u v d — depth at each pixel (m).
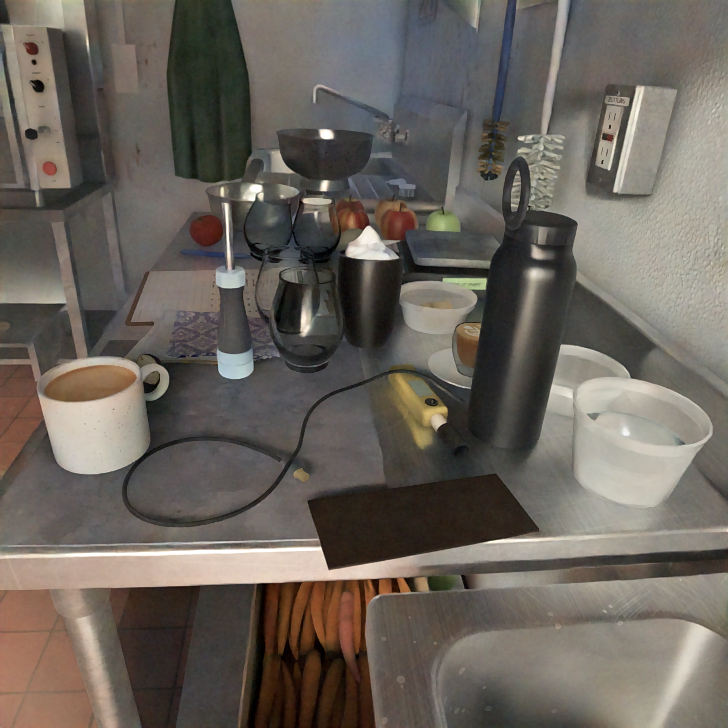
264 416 0.583
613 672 0.415
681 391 0.566
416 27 2.005
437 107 1.630
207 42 2.086
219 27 2.071
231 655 1.069
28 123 1.690
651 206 0.662
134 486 0.477
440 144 1.517
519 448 0.556
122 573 0.424
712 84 0.556
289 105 2.274
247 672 0.864
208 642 1.091
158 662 1.278
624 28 0.709
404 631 0.379
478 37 1.304
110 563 0.418
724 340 0.547
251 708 0.920
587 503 0.490
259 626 1.050
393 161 2.227
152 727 1.147
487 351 0.528
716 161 0.554
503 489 0.491
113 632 0.534
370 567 0.446
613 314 0.693
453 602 0.403
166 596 1.442
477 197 1.283
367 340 0.718
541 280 0.476
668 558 0.479
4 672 1.228
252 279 0.942
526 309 0.489
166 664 1.275
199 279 0.930
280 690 0.937
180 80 2.130
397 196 1.614
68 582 0.423
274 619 1.040
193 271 0.963
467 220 1.303
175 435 0.545
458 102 1.478
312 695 0.911
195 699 0.988
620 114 0.625
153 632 1.347
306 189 1.620
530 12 1.005
